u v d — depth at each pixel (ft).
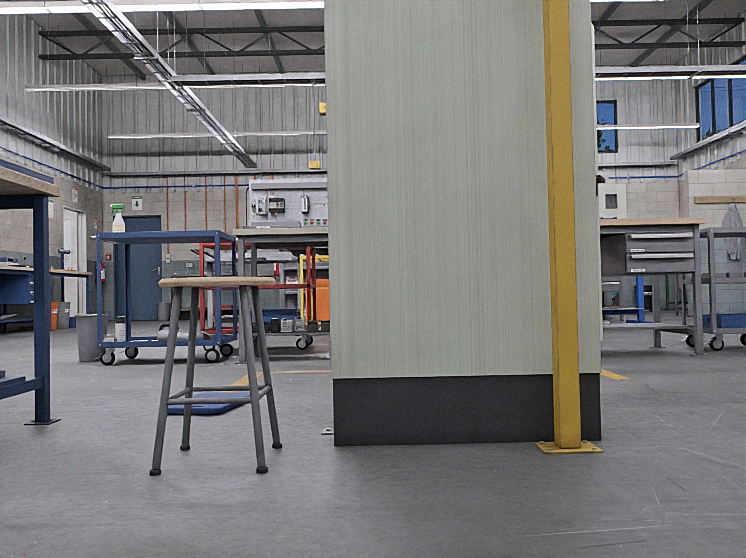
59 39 38.307
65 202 39.048
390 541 3.968
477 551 3.788
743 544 3.810
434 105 6.554
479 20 6.577
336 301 6.504
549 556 3.696
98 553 3.875
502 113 6.555
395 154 6.541
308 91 44.551
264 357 6.381
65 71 39.395
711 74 25.534
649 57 43.320
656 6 35.491
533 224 6.529
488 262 6.518
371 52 6.565
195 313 6.348
